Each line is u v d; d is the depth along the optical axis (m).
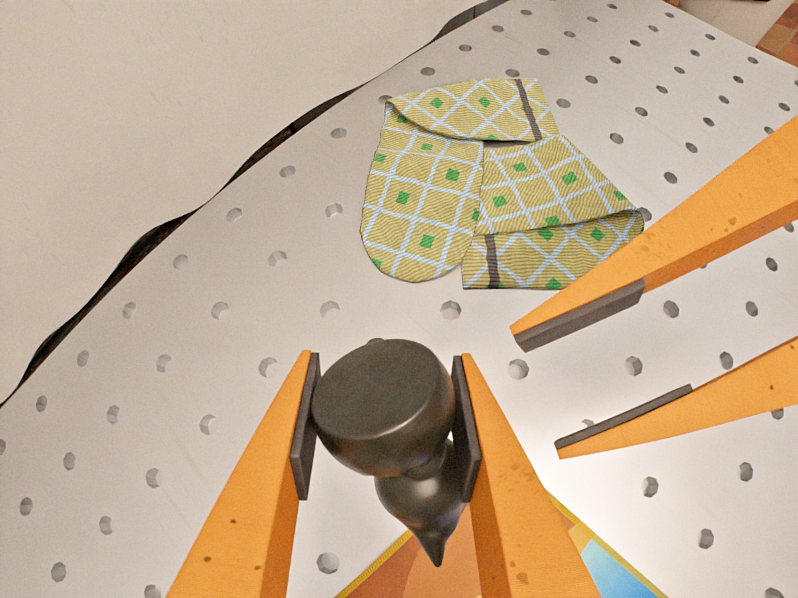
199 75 0.237
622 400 0.236
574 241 0.272
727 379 0.074
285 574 0.071
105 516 0.225
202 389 0.253
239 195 0.306
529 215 0.276
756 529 0.197
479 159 0.293
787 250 0.265
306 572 0.211
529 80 0.333
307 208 0.297
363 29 0.297
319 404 0.090
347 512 0.223
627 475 0.219
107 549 0.215
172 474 0.233
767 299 0.252
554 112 0.322
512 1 0.390
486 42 0.360
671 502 0.210
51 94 0.177
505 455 0.079
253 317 0.269
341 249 0.283
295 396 0.091
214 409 0.248
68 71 0.172
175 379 0.256
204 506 0.226
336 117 0.330
